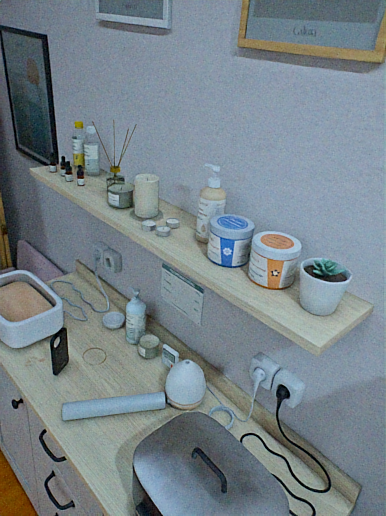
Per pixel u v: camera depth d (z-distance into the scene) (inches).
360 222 34.98
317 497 43.76
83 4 54.34
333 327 32.82
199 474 37.51
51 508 61.94
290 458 47.23
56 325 60.40
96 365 57.06
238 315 49.06
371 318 36.71
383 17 29.27
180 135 47.84
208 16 40.57
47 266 82.23
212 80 42.28
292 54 35.36
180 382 49.63
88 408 48.85
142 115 51.83
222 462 38.72
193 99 44.86
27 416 58.67
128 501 41.82
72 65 60.14
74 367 56.47
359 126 32.93
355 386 39.92
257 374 46.20
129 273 64.71
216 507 35.25
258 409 50.07
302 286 33.73
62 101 64.98
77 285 73.33
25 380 54.01
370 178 33.39
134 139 54.36
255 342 48.21
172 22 44.12
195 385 49.82
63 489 54.77
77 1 55.09
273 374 45.78
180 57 44.61
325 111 34.58
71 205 72.65
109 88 55.26
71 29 57.83
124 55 51.20
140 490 37.73
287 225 40.39
